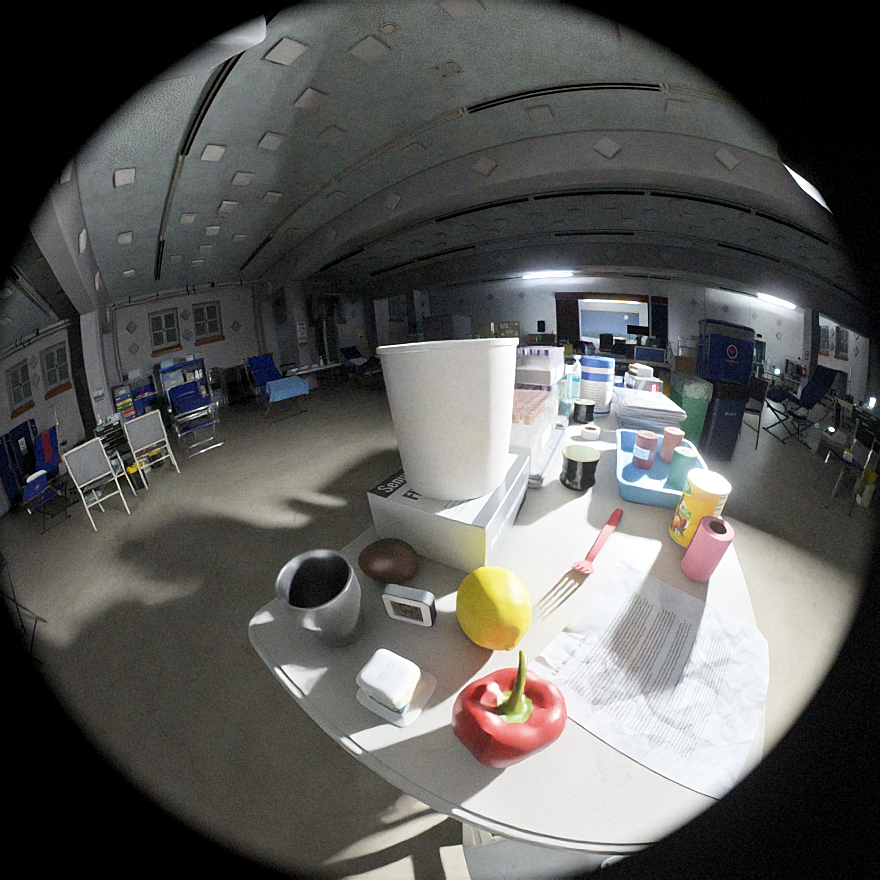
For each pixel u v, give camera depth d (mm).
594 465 433
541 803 61
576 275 10246
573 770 82
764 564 609
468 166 2677
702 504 244
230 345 7052
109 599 660
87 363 2121
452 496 330
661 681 126
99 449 1271
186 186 1556
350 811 224
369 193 3596
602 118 1214
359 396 5617
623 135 1328
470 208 4444
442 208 3506
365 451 2691
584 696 145
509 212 4579
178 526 1490
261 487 2089
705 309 7289
